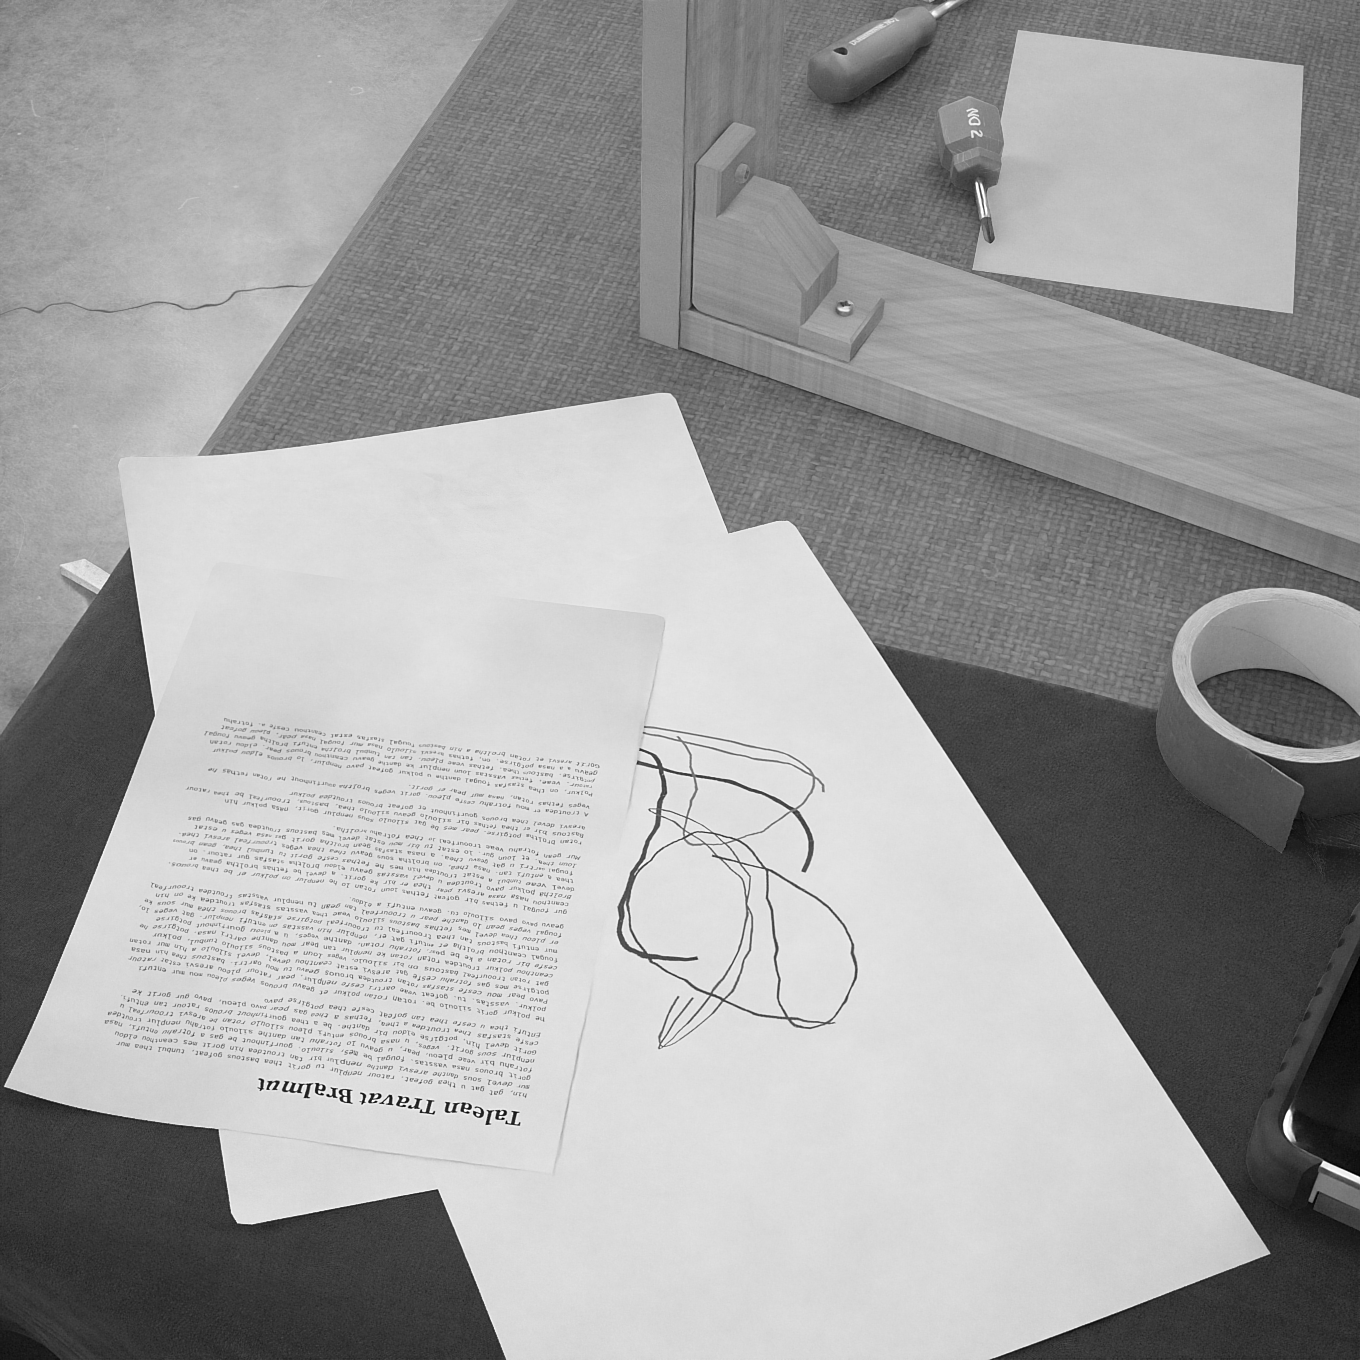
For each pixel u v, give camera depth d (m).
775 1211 0.904
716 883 1.010
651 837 1.026
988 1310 0.878
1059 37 1.455
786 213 1.193
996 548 1.154
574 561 1.139
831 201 1.339
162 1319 0.913
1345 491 1.149
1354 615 1.065
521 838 1.023
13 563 2.397
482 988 0.970
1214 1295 0.886
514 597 1.121
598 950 0.985
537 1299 0.875
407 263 1.293
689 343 1.244
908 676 1.094
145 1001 0.963
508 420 1.208
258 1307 0.894
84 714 1.063
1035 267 1.302
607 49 1.436
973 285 1.250
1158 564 1.149
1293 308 1.283
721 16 1.134
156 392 2.576
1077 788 1.050
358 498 1.165
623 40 1.443
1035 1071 0.950
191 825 1.024
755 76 1.199
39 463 2.497
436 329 1.256
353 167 2.858
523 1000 0.967
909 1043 0.957
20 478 2.481
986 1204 0.909
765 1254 0.891
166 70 2.987
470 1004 0.965
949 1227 0.901
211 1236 0.896
